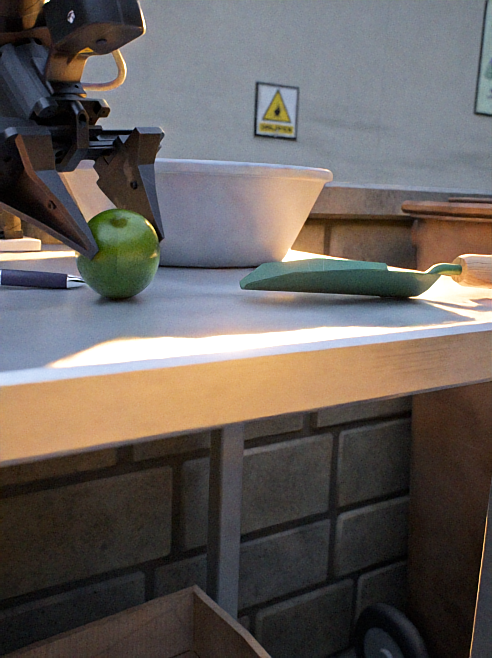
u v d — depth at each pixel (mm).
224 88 2003
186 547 1099
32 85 422
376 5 2241
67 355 293
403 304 474
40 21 436
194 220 610
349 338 355
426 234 1068
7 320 363
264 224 638
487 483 1014
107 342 321
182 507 1085
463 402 1038
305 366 339
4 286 484
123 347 312
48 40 447
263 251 661
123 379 286
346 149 2292
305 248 1110
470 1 2464
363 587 1357
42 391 268
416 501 1158
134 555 1050
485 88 2587
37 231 868
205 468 1088
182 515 1088
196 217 608
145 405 294
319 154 2236
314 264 509
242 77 2028
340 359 350
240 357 317
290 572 1240
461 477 1059
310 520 1249
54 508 962
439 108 2486
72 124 429
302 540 1241
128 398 289
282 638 1255
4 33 423
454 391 1052
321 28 2144
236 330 361
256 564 1191
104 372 281
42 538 961
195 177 585
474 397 1017
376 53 2281
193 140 1983
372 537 1339
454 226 1015
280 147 2149
